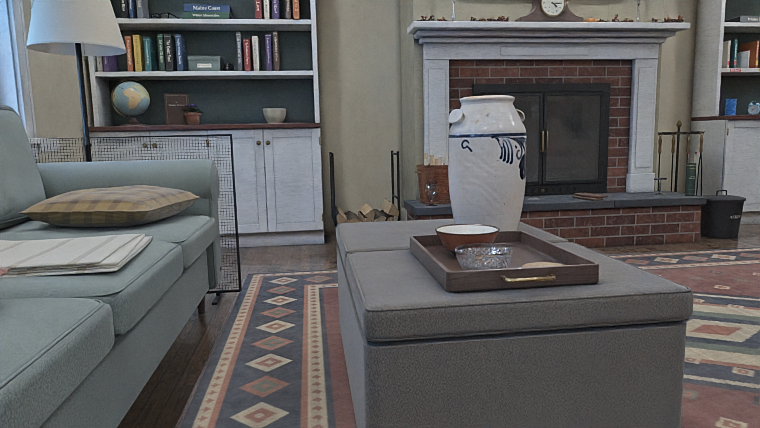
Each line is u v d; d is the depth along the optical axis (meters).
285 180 3.727
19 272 1.127
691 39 4.390
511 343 1.006
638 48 3.744
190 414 1.473
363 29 4.042
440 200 3.456
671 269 2.907
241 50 3.722
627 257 3.207
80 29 2.504
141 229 1.736
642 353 1.045
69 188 2.109
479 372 1.005
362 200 4.213
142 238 1.460
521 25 3.445
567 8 3.535
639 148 3.842
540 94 3.700
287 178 3.727
